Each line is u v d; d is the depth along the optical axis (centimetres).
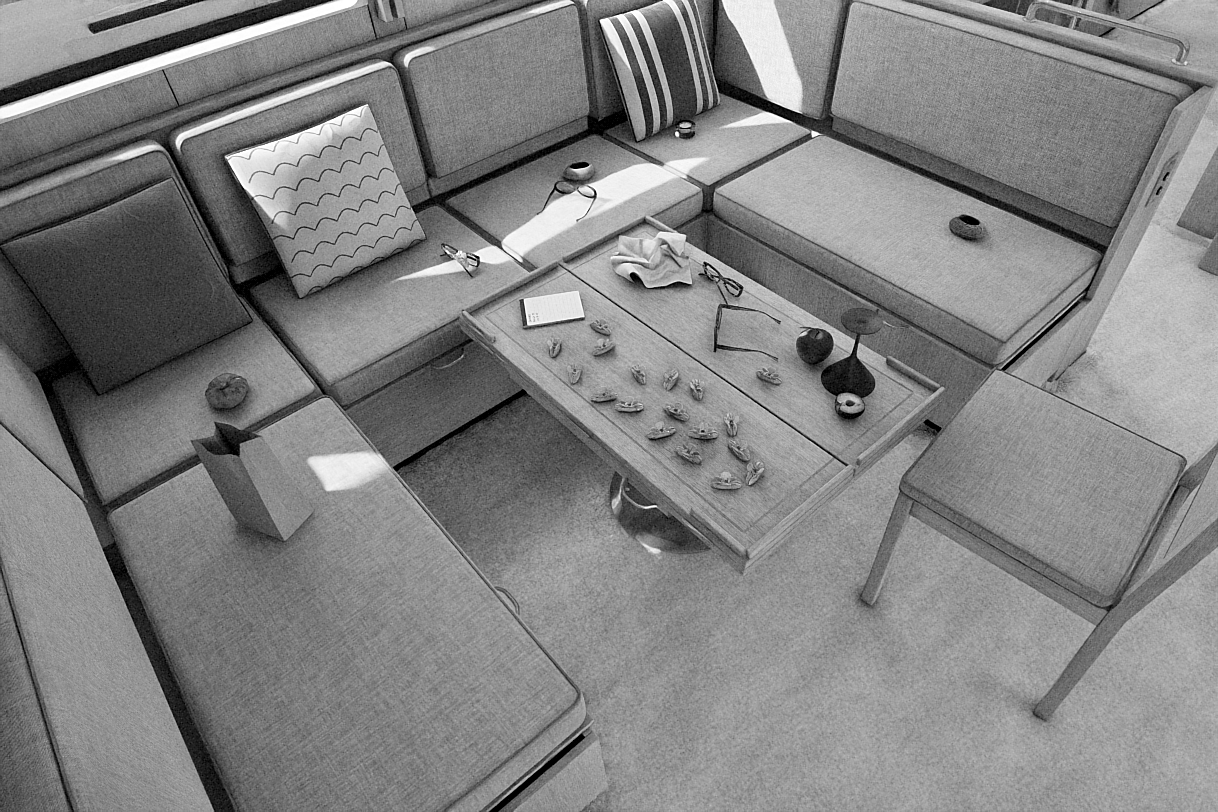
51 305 171.5
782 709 166.7
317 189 196.3
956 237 210.1
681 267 193.6
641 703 169.4
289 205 194.5
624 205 230.6
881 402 158.0
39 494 127.6
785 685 170.5
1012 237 209.4
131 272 176.8
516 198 236.4
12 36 317.4
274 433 171.7
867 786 154.5
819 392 160.9
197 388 183.0
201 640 136.2
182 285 184.0
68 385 187.0
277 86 199.6
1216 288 258.9
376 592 141.6
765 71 264.4
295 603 140.6
